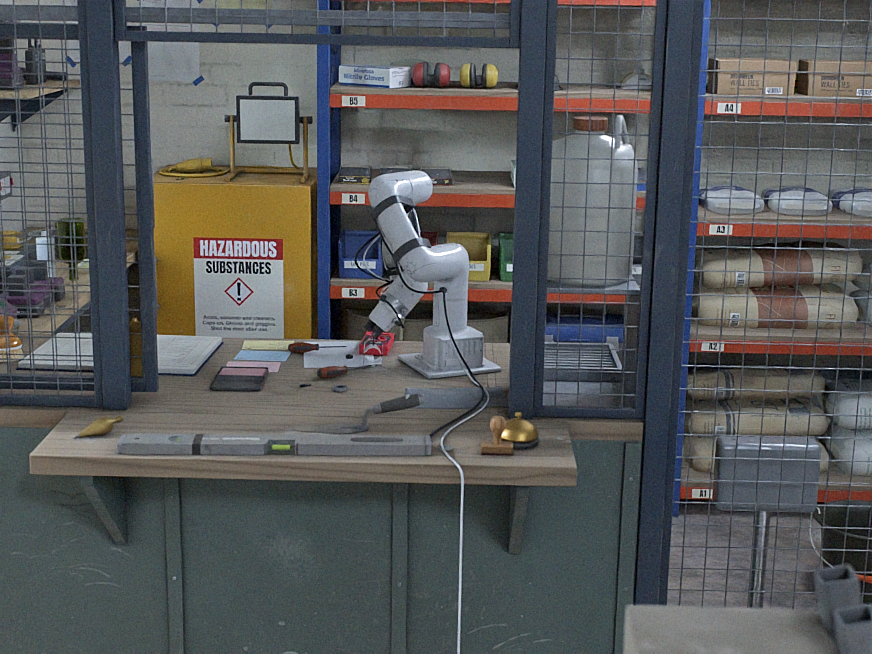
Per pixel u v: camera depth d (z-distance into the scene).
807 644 1.479
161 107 4.979
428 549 2.955
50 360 2.897
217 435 2.685
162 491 2.935
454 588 2.976
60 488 2.937
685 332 4.667
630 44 4.894
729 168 4.994
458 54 4.914
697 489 4.805
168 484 2.920
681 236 2.802
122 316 2.849
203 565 2.974
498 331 4.828
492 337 4.822
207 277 4.651
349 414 2.901
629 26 4.879
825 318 4.682
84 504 2.945
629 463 2.890
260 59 4.931
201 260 4.637
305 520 2.945
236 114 4.651
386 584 2.977
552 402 2.994
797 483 2.988
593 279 2.834
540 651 3.008
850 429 4.952
